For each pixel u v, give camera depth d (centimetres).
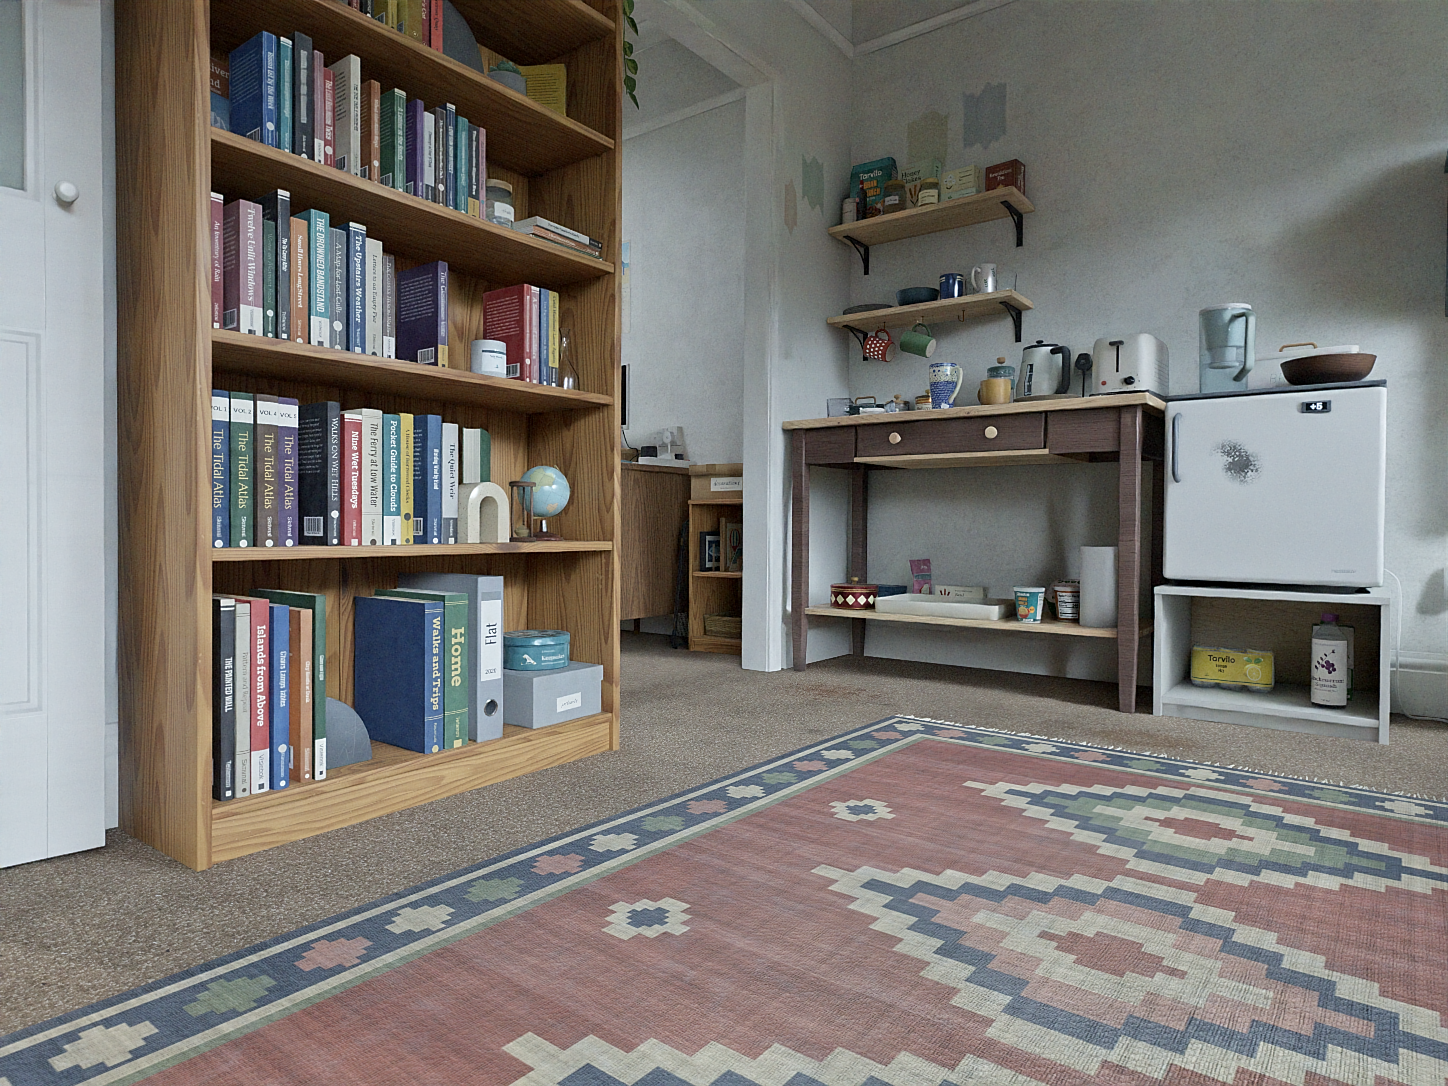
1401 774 180.2
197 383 125.0
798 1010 89.9
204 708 126.3
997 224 307.0
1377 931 108.7
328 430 142.9
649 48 404.0
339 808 144.1
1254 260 260.7
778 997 92.4
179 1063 80.9
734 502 333.0
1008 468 305.2
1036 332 299.1
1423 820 150.3
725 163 378.3
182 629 128.2
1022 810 153.7
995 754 191.2
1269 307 258.5
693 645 348.3
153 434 133.9
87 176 131.0
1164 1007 91.1
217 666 131.1
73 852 133.2
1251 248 261.1
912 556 327.2
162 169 131.1
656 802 156.4
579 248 189.1
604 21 189.0
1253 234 260.8
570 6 182.5
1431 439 236.5
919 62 324.1
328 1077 78.9
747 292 303.2
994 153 307.5
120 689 142.5
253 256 132.5
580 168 198.5
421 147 155.8
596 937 105.6
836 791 163.6
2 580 125.8
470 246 174.7
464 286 194.9
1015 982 95.9
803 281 315.2
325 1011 89.4
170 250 129.7
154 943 104.7
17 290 125.5
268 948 102.5
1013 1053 83.0
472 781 165.2
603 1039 84.8
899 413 273.4
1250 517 221.2
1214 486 226.0
